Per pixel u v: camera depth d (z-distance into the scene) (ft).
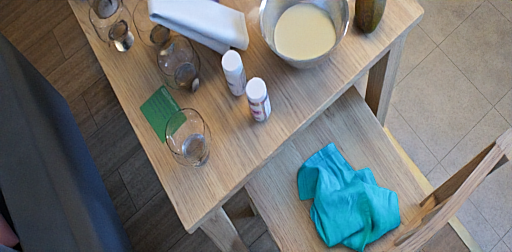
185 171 3.117
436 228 2.229
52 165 4.041
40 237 3.642
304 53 3.214
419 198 3.799
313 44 3.231
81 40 6.801
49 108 4.928
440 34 6.037
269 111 3.133
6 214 4.339
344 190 3.753
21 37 6.984
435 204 3.377
